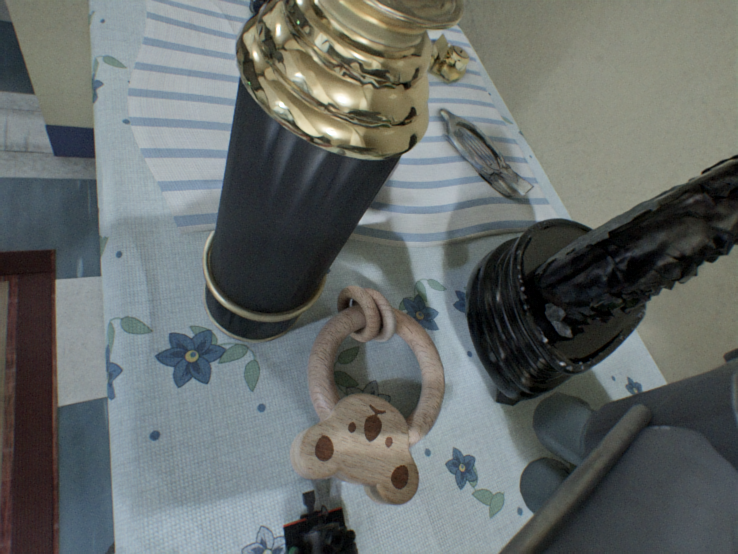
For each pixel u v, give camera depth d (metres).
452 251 0.269
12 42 1.197
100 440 0.839
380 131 0.087
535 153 0.480
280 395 0.178
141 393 0.156
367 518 0.169
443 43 0.381
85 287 0.965
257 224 0.114
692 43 0.338
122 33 0.239
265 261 0.127
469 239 0.280
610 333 0.206
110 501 0.800
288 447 0.169
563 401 0.105
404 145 0.093
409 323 0.202
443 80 0.368
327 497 0.166
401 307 0.229
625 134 0.390
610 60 0.397
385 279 0.233
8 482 0.751
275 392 0.177
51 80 0.921
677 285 0.363
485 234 0.289
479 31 0.539
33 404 0.818
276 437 0.169
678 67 0.348
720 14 0.321
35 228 0.981
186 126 0.224
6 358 0.837
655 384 0.291
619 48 0.389
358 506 0.169
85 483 0.798
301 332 0.196
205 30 0.267
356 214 0.116
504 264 0.216
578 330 0.196
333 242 0.125
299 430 0.174
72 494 0.782
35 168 1.049
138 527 0.138
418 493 0.183
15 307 0.885
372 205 0.256
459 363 0.227
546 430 0.104
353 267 0.228
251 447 0.163
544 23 0.455
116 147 0.202
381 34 0.077
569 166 0.444
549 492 0.112
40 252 0.956
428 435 0.198
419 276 0.246
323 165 0.092
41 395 0.830
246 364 0.178
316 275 0.144
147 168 0.204
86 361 0.895
